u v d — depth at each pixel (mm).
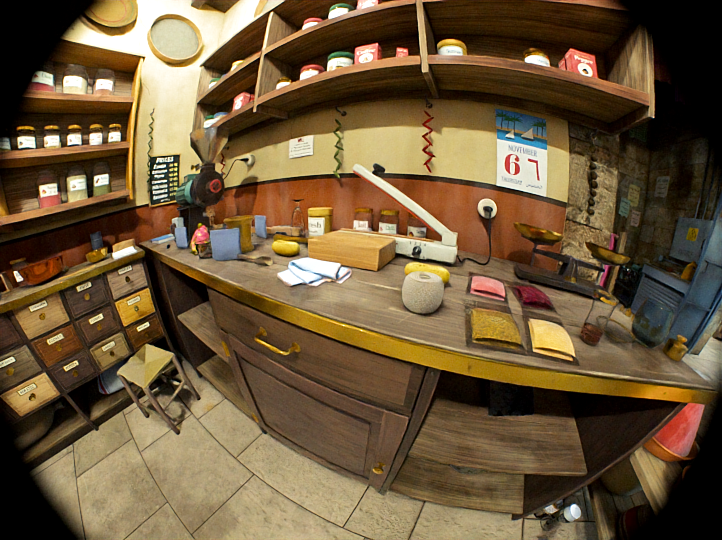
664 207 1083
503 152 584
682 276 731
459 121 618
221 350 786
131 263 759
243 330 530
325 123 841
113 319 670
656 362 134
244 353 584
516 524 350
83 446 342
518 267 530
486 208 626
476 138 616
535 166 542
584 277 557
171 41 582
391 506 560
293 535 412
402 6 335
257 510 484
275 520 460
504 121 534
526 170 565
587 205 478
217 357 1235
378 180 628
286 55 648
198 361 1122
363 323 336
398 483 609
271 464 718
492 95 506
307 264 483
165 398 889
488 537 341
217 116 918
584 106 306
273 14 493
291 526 449
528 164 553
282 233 867
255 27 572
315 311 366
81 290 486
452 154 680
